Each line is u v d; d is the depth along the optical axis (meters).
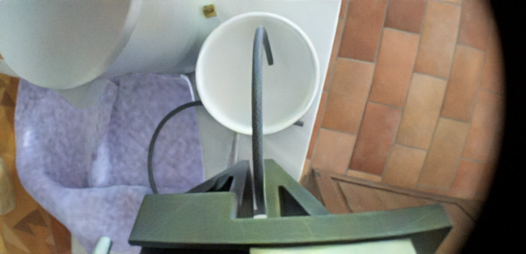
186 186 0.257
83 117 0.278
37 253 0.335
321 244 0.060
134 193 0.255
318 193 0.834
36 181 0.267
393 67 0.977
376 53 0.990
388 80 0.987
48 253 0.328
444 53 0.918
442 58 0.922
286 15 0.219
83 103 0.110
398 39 0.960
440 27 0.911
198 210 0.074
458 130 0.932
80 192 0.258
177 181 0.258
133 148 0.266
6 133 0.320
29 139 0.295
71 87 0.106
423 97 0.958
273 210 0.096
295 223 0.065
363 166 1.048
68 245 0.315
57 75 0.102
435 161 0.969
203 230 0.069
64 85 0.104
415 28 0.937
